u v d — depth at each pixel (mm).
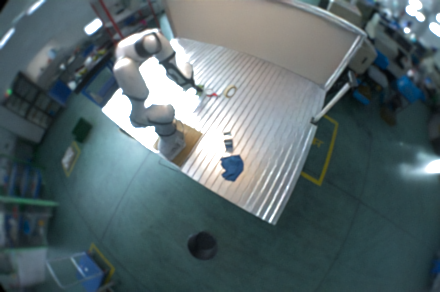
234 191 843
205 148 936
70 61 1880
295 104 1037
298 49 912
